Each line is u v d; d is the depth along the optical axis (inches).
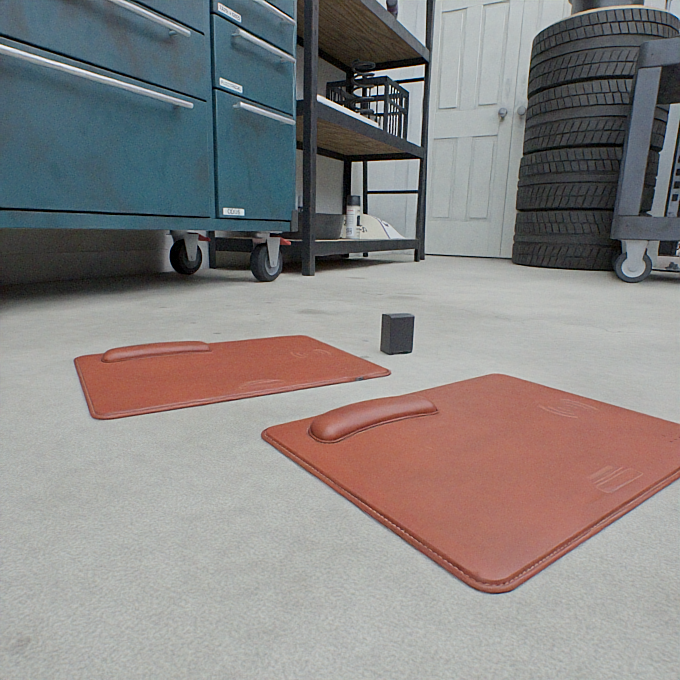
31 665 8.23
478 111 131.47
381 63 110.46
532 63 104.58
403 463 15.10
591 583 10.51
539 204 103.75
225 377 23.13
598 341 34.36
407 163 142.92
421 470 14.69
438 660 8.53
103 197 40.62
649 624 9.44
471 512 12.55
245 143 54.58
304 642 8.83
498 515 12.46
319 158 109.36
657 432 18.00
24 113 34.59
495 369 26.68
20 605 9.50
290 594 9.97
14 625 9.03
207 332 33.94
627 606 9.89
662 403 21.95
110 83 38.23
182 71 45.91
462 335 35.15
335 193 117.27
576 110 96.05
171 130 45.69
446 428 17.84
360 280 70.51
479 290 62.29
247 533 11.91
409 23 135.62
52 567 10.56
